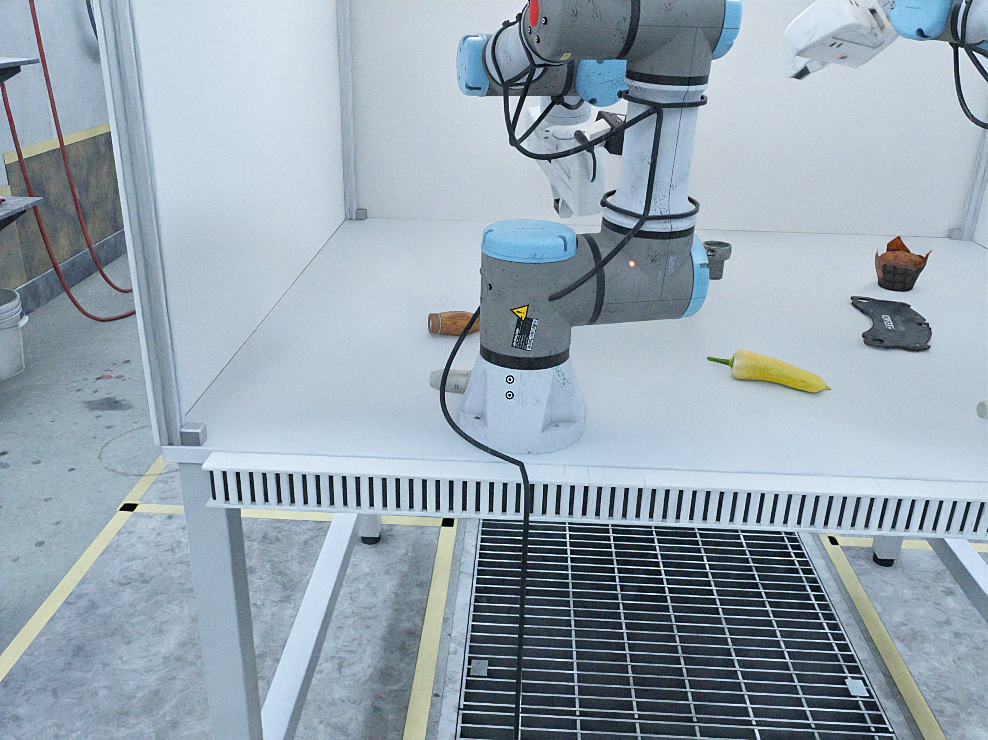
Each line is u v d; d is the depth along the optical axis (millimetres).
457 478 815
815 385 994
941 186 1661
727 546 2015
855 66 1191
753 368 1016
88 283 3611
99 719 1472
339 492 827
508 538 1999
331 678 1573
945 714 1531
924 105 1606
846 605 1804
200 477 873
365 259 1457
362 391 977
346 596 1787
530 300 811
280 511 2071
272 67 1178
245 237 1089
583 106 1070
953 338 1181
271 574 1848
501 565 1919
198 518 891
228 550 905
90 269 3700
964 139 1626
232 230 1039
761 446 880
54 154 3401
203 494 880
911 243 1648
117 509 2061
